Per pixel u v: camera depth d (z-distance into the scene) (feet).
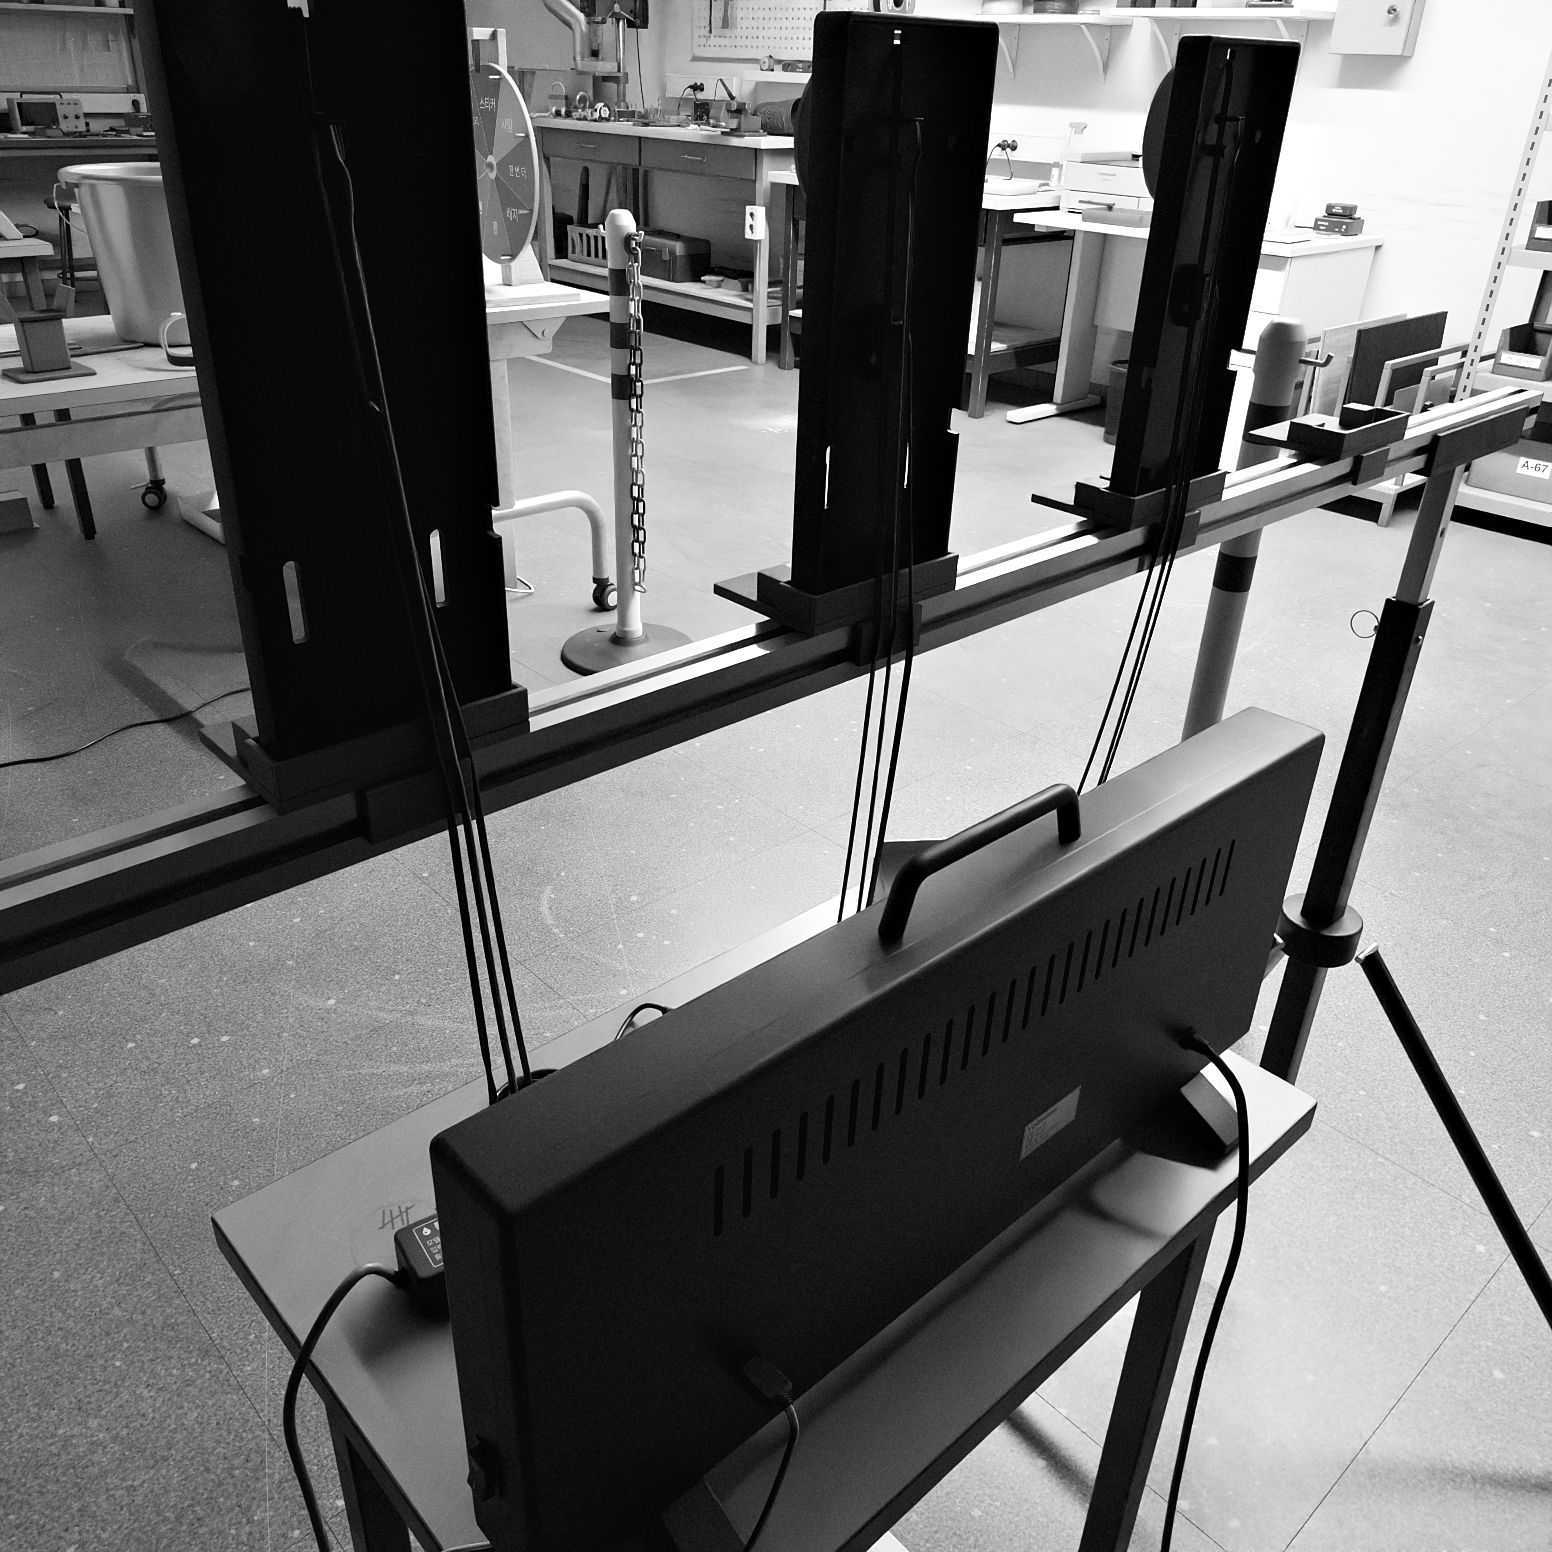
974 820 7.724
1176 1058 2.786
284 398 1.396
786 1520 2.109
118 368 6.886
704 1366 1.929
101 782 7.805
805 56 19.216
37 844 7.188
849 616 2.069
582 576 11.110
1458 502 13.084
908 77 1.816
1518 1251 4.198
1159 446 2.614
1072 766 8.358
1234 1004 2.907
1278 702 9.305
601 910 6.799
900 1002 1.920
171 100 1.183
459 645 1.664
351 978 6.242
